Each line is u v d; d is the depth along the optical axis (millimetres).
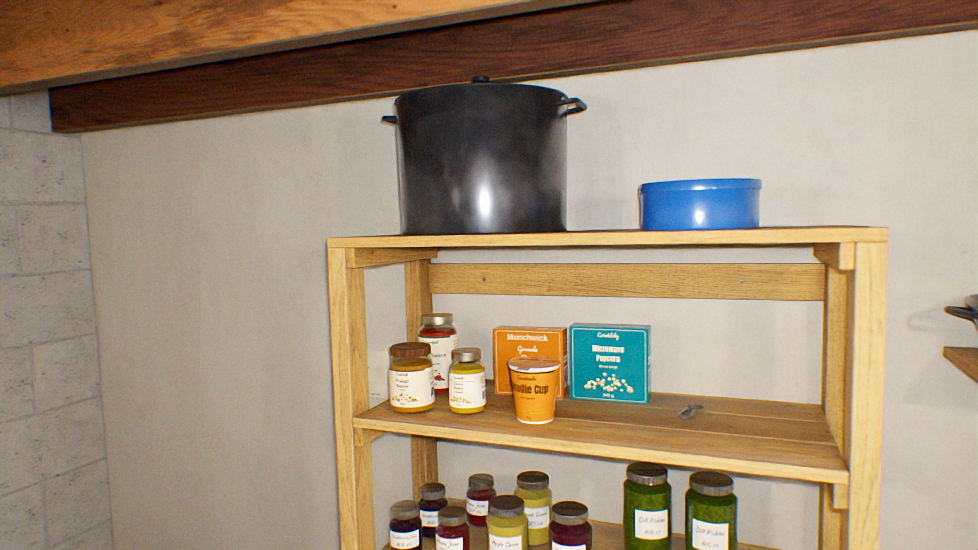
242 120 1668
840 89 1146
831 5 1059
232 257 1723
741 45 1116
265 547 1773
